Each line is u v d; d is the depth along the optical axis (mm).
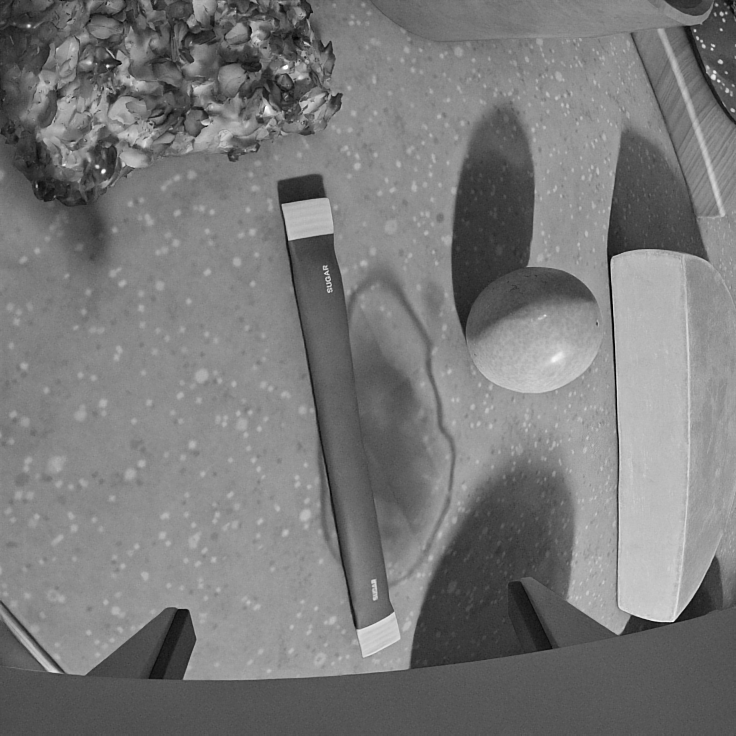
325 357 148
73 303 119
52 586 118
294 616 154
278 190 145
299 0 124
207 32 110
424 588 179
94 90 101
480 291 185
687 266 203
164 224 129
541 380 162
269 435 147
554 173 204
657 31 224
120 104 105
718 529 244
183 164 131
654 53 232
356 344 160
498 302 162
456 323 180
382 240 163
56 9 93
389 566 171
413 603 177
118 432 126
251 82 120
